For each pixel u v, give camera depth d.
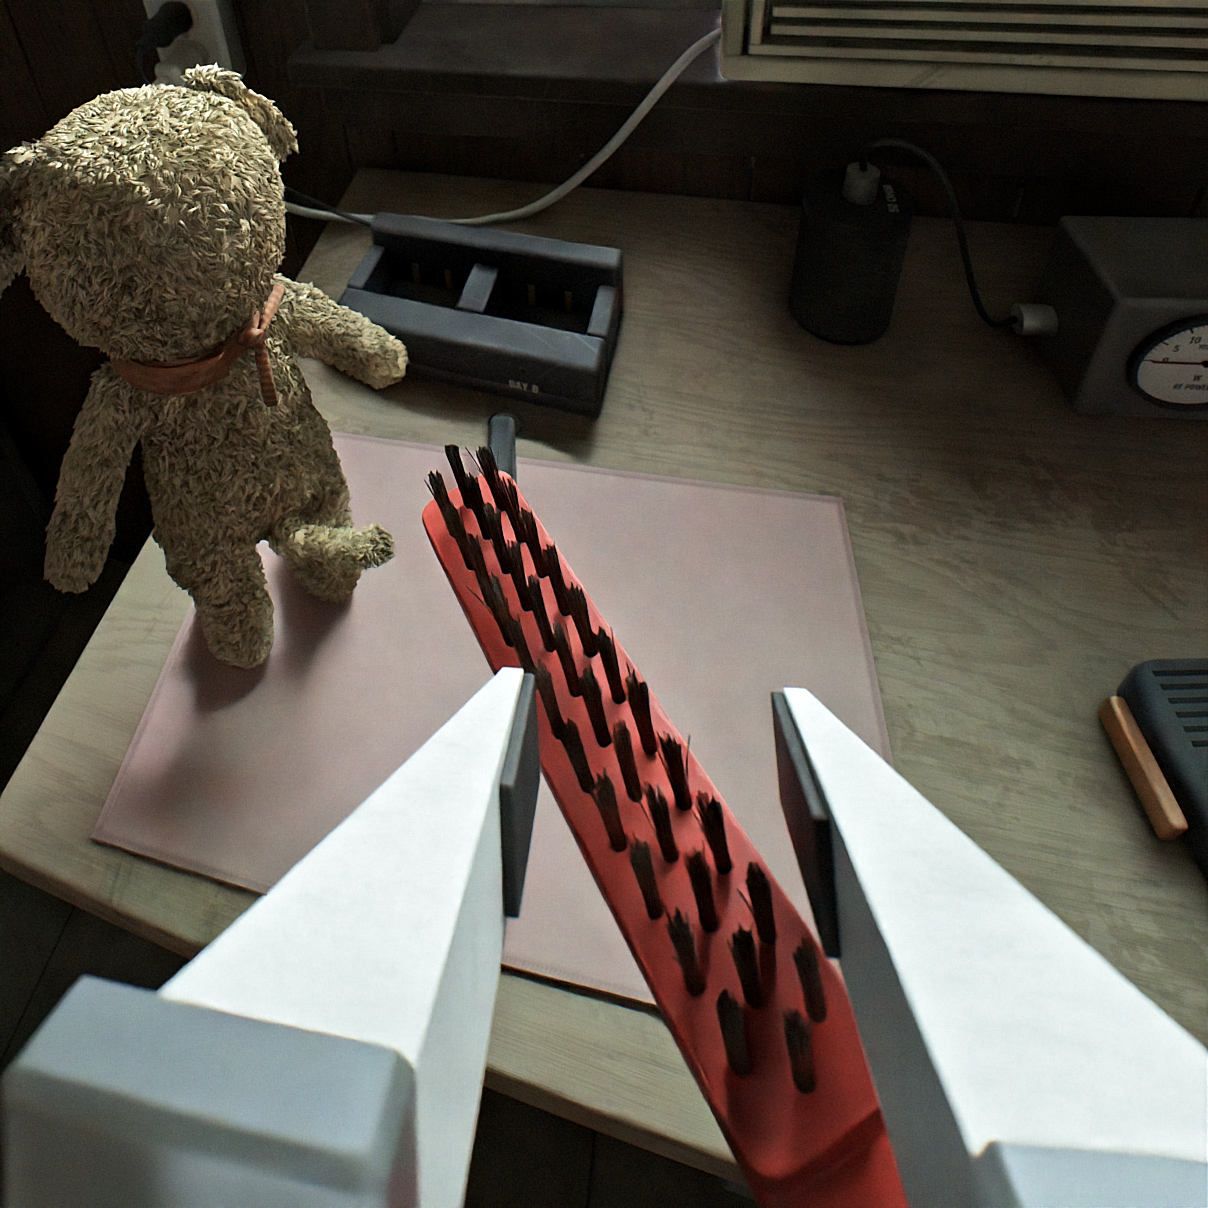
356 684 0.382
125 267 0.255
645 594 0.402
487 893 0.096
